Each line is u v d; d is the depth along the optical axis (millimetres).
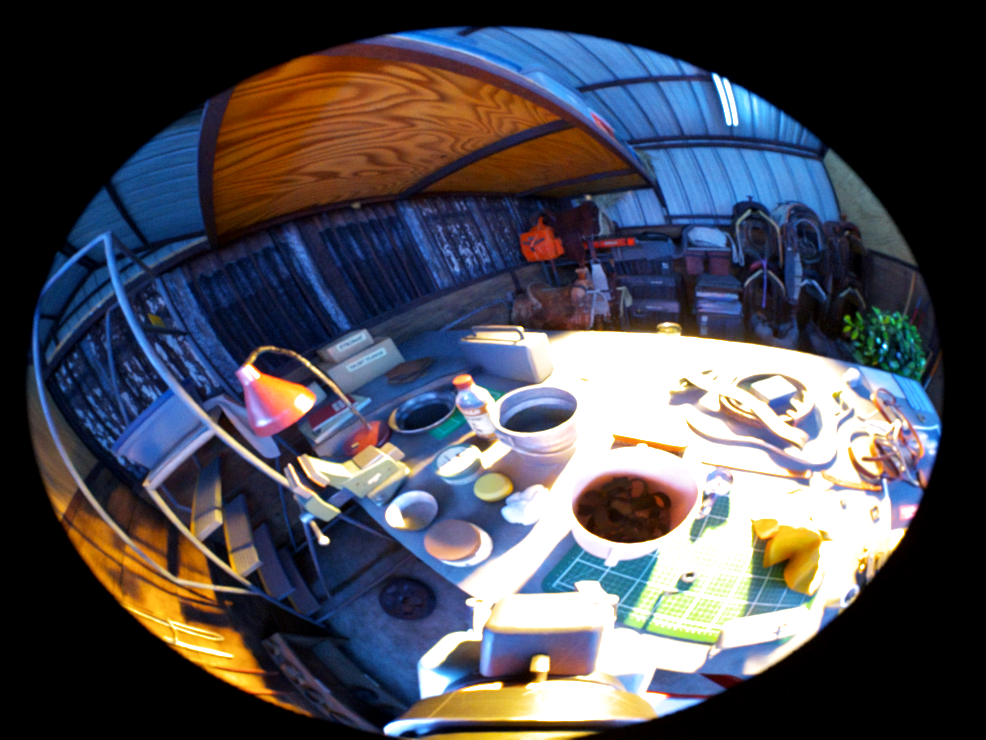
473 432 626
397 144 535
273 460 1110
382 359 1153
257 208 595
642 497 303
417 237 1518
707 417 431
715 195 1379
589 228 1738
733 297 1598
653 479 302
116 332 384
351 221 1171
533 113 404
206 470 701
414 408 786
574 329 1856
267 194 527
